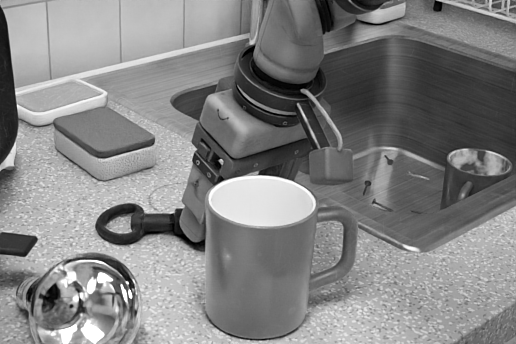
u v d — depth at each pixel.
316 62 0.660
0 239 0.683
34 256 0.741
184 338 0.655
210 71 1.140
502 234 0.815
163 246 0.766
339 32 1.311
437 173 1.313
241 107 0.684
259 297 0.637
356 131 1.332
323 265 0.752
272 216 0.691
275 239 0.616
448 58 1.278
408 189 1.263
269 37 0.649
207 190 0.714
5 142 0.758
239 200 0.682
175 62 1.162
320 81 0.705
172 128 0.977
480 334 0.696
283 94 0.670
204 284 0.718
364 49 1.288
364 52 1.290
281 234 0.616
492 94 1.240
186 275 0.728
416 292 0.724
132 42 1.141
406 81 1.334
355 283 0.731
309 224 0.629
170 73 1.126
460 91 1.276
